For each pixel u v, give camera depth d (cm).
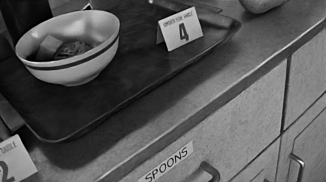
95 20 55.1
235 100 48.4
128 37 60.3
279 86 55.9
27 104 48.5
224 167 54.4
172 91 46.8
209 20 59.6
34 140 42.7
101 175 36.8
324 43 62.0
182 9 63.9
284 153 69.9
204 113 44.3
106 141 40.9
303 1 64.0
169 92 46.8
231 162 55.3
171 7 65.9
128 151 39.1
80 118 44.3
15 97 50.1
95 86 49.7
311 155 83.0
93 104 46.3
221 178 55.3
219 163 52.8
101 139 41.3
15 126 41.6
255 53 51.5
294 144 71.0
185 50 54.1
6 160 36.4
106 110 44.9
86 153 39.7
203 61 51.6
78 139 41.8
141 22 64.4
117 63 53.8
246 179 62.2
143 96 46.9
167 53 54.1
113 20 52.0
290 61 55.5
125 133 41.5
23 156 37.3
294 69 57.2
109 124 43.2
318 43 60.1
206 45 54.5
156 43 57.2
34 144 42.1
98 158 38.8
